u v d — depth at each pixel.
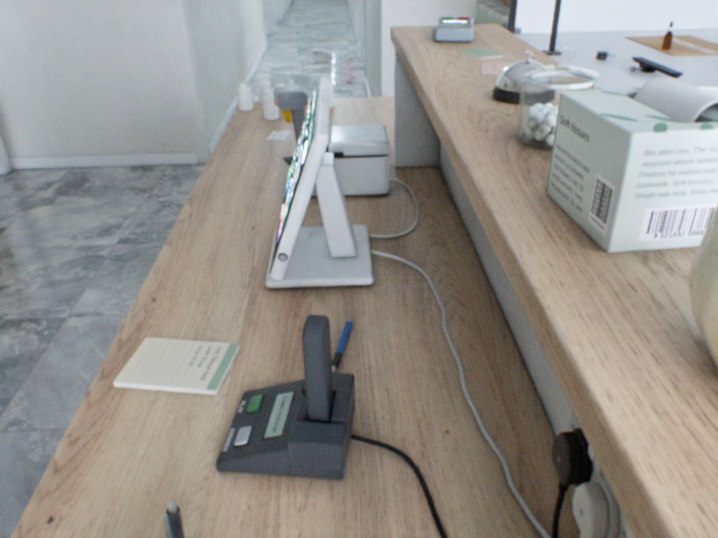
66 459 0.729
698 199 0.437
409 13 3.401
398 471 0.705
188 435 0.760
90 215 3.123
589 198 0.470
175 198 3.300
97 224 3.027
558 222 0.498
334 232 1.088
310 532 0.637
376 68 4.028
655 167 0.420
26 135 3.654
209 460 0.724
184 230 1.270
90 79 3.508
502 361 0.878
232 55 4.860
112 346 0.923
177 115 3.632
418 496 0.674
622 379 0.328
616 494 0.292
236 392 0.828
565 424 0.722
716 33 2.709
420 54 1.132
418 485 0.688
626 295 0.401
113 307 2.367
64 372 2.027
